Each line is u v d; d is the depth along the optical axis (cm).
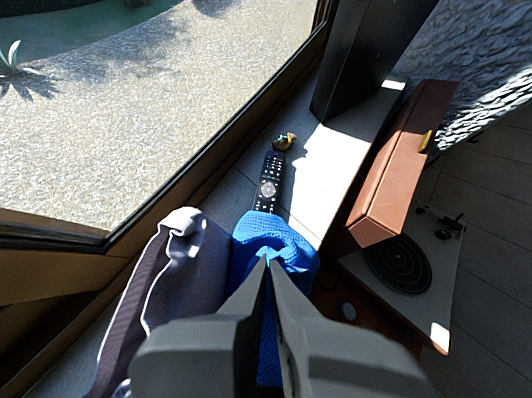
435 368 91.6
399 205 25.5
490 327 98.7
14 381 20.8
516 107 40.0
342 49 28.0
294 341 5.1
